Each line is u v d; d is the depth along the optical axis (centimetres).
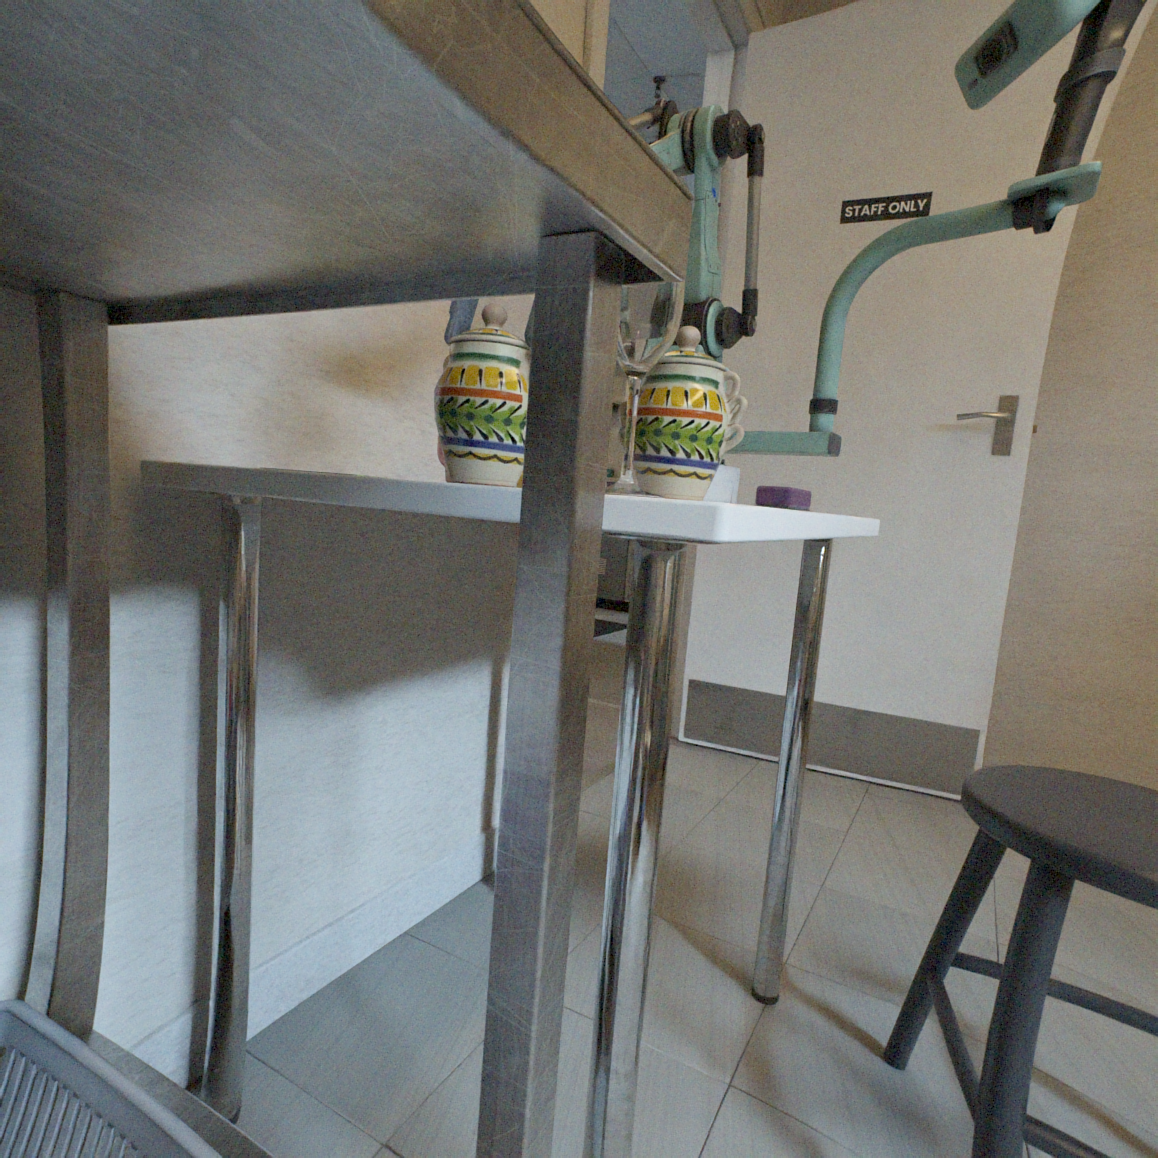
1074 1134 98.1
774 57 204.9
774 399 211.6
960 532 194.6
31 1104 50.0
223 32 24.1
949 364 192.7
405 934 121.8
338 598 102.0
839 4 222.4
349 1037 98.3
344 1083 91.1
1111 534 197.2
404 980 110.4
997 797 80.2
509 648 141.4
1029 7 63.4
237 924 81.7
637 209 33.9
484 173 31.7
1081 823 75.7
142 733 80.0
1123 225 193.7
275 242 43.4
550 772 40.7
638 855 55.4
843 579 207.6
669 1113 90.3
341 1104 88.2
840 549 207.3
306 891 103.7
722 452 60.5
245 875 81.6
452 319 60.7
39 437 68.2
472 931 124.2
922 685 201.3
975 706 196.3
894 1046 100.9
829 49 199.3
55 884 67.9
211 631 85.7
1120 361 194.5
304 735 99.9
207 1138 61.5
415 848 124.0
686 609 232.0
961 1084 79.1
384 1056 95.5
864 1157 88.2
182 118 29.7
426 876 125.7
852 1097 95.8
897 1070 101.1
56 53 27.6
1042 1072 105.9
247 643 78.2
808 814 184.3
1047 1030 113.7
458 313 60.7
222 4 22.9
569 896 44.2
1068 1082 105.3
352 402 99.9
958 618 196.4
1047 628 205.5
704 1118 90.1
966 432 192.3
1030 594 206.9
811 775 212.4
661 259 36.9
